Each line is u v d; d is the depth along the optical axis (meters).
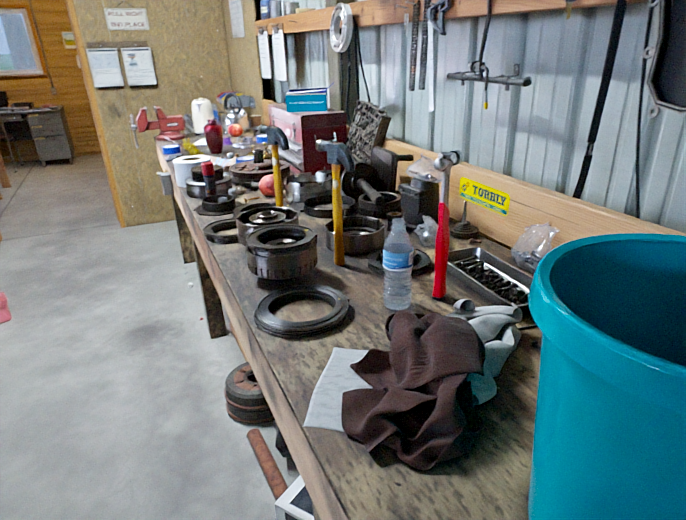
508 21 1.436
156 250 3.952
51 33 6.844
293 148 2.191
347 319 1.077
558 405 0.468
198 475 1.865
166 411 2.198
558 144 1.357
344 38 1.964
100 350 2.653
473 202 1.533
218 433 2.068
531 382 0.866
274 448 1.985
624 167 1.186
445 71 1.760
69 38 6.945
